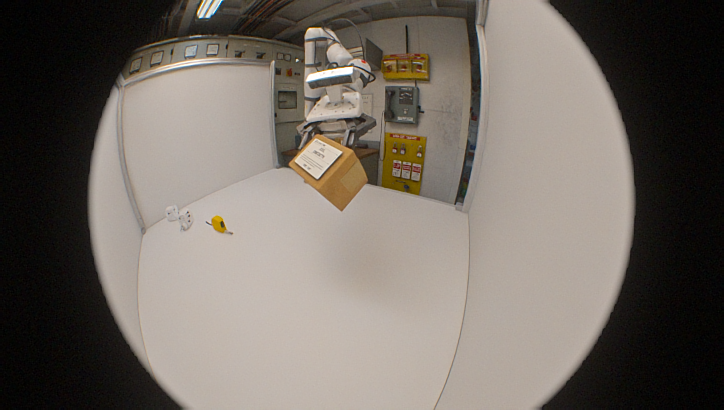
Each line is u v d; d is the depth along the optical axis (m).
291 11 0.716
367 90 1.286
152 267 0.220
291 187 0.818
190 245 0.370
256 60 0.684
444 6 0.578
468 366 0.118
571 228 0.058
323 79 0.249
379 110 1.320
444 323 0.243
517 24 0.073
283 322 0.243
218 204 0.638
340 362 0.187
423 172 1.358
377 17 0.967
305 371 0.164
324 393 0.132
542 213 0.111
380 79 1.190
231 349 0.159
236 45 0.646
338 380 0.157
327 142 0.245
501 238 0.220
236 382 0.103
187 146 0.544
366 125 0.272
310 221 0.557
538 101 0.109
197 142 0.595
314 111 0.290
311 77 0.252
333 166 0.221
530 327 0.064
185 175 0.575
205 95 0.530
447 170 1.247
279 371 0.153
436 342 0.210
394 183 1.520
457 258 0.401
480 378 0.078
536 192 0.131
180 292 0.213
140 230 0.301
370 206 0.658
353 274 0.368
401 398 0.124
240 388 0.096
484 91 0.406
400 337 0.230
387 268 0.385
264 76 0.811
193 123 0.533
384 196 0.740
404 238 0.487
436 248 0.443
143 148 0.286
